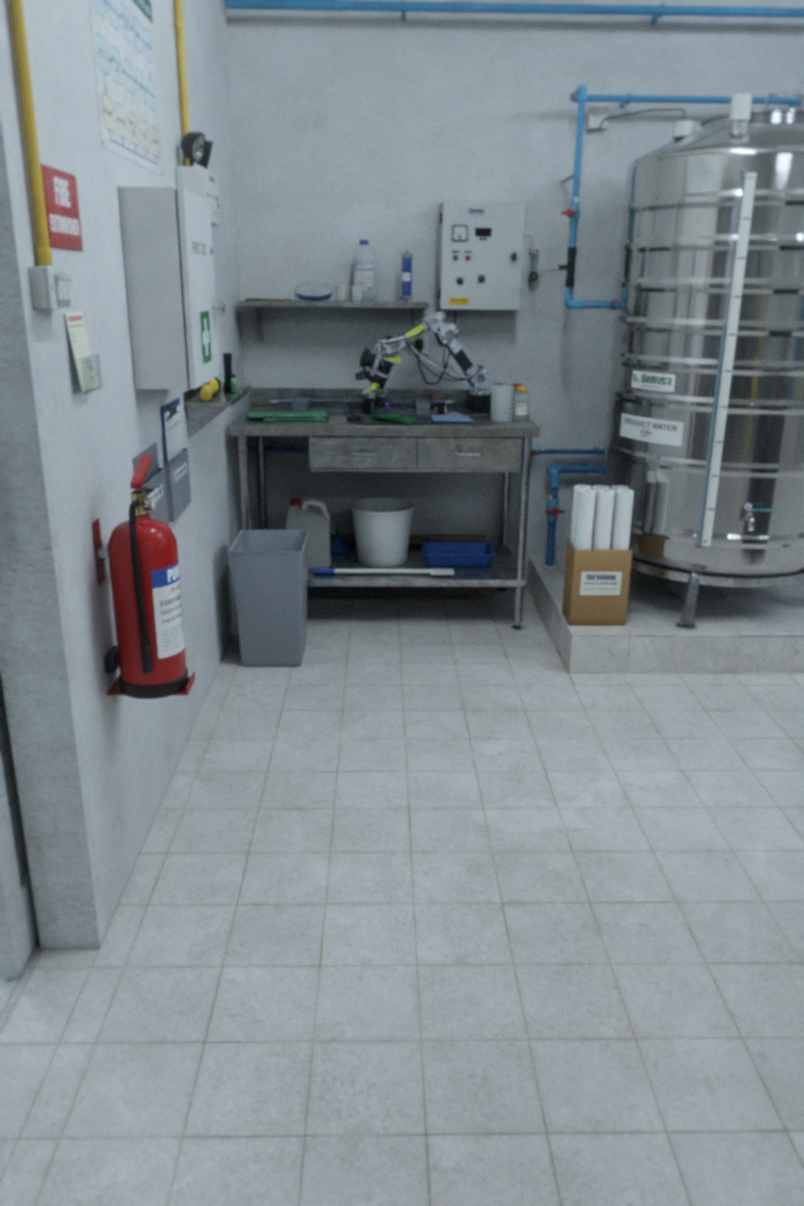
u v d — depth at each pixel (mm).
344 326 4046
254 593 3367
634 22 3684
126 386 2215
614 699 3234
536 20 3675
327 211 3891
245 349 4070
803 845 2398
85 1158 1525
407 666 3498
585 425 4209
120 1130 1576
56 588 1731
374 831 2442
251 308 4013
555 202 3897
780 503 3295
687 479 3341
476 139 3812
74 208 1824
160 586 1956
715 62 3736
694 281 3143
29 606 1741
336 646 3684
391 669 3469
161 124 2564
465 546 4132
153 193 2141
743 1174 1507
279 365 4095
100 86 2002
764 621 3561
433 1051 1744
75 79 1842
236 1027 1796
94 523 1950
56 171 1723
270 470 4249
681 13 3562
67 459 1799
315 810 2537
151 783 2464
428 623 3943
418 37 3687
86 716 1917
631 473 3513
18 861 1940
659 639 3414
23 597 1735
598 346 4095
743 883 2243
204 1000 1863
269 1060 1720
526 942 2035
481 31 3684
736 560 3366
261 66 3709
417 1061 1721
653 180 3199
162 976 1926
